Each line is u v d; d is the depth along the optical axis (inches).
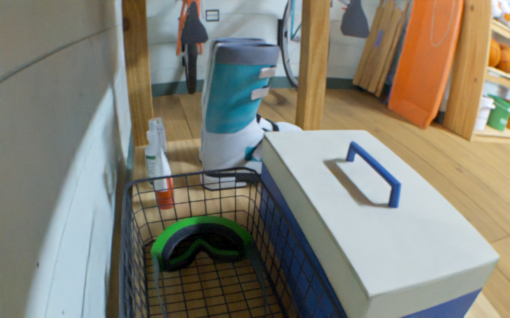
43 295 9.69
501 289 28.02
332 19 79.39
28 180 9.63
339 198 15.04
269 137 20.72
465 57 58.54
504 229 36.99
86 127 19.51
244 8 73.63
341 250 12.22
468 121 64.15
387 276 10.97
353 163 18.05
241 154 26.53
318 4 30.41
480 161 56.09
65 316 11.44
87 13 18.75
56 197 12.64
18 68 8.90
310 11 30.85
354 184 16.12
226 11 73.25
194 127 62.53
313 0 30.04
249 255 19.77
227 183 27.81
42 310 9.32
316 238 14.58
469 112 63.03
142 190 28.24
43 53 10.77
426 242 12.44
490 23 46.46
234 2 72.10
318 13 31.09
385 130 64.85
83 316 13.87
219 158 26.18
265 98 79.62
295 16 77.39
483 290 28.26
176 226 19.17
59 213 12.85
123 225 16.44
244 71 22.07
